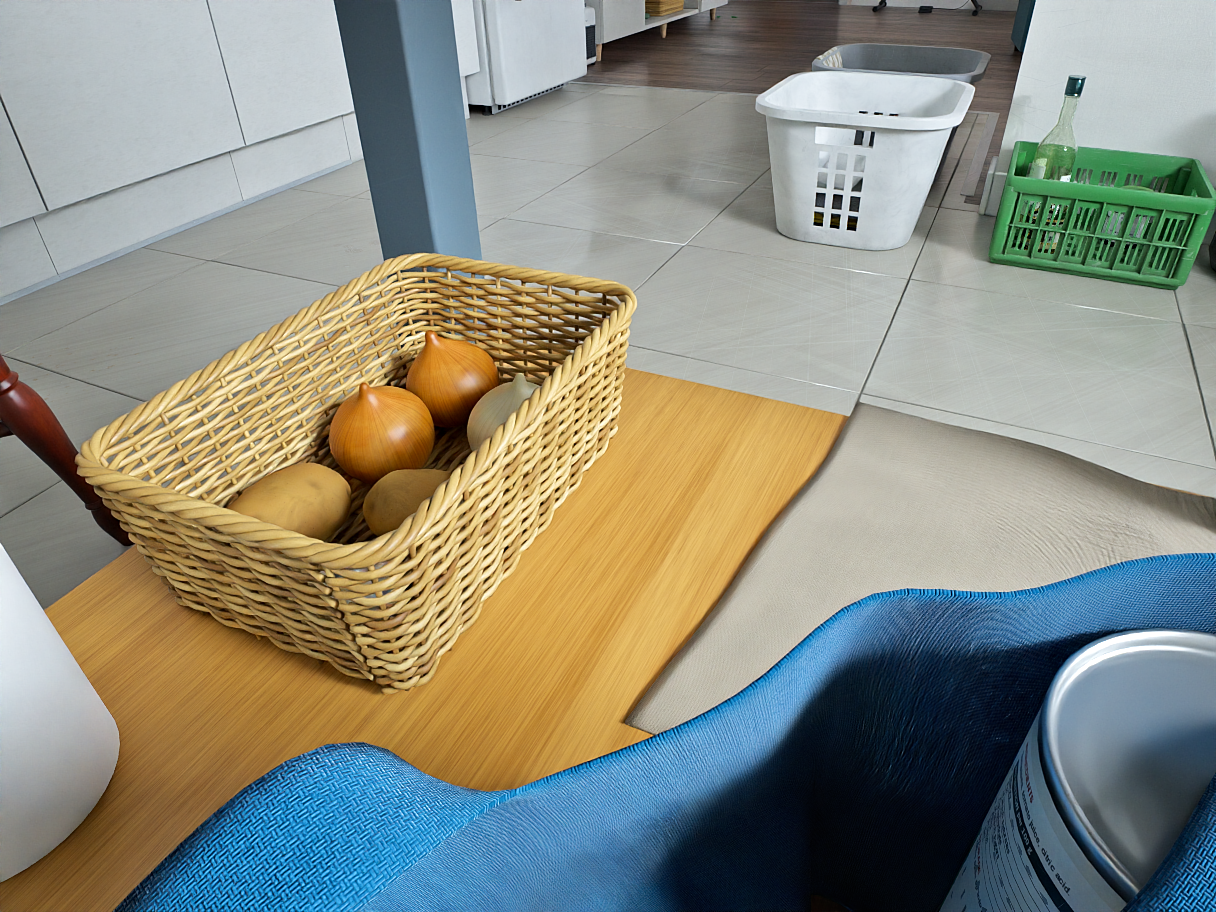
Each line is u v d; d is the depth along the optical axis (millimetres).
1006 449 579
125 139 1567
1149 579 152
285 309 1421
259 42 1790
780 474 566
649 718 398
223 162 1856
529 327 607
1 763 316
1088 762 143
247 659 439
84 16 1436
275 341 515
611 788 157
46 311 1454
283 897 115
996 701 190
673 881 235
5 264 1478
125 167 1582
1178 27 1413
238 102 1780
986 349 1225
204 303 1456
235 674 431
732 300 1396
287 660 438
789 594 466
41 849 342
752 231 1679
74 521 938
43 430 768
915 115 1706
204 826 120
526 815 159
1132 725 149
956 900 184
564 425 488
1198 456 981
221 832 120
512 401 526
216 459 491
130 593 484
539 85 2735
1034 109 1590
